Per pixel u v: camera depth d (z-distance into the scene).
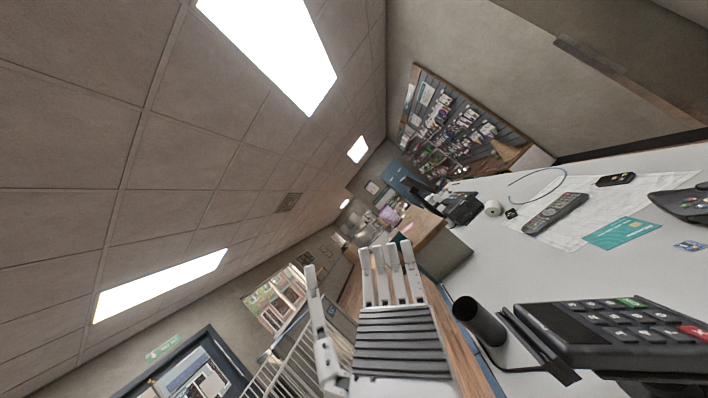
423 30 1.415
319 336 0.140
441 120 2.217
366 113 2.896
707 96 0.723
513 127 1.599
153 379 1.745
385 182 5.476
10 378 1.033
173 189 1.134
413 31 1.490
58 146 0.610
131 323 1.708
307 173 2.773
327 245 7.420
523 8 0.905
